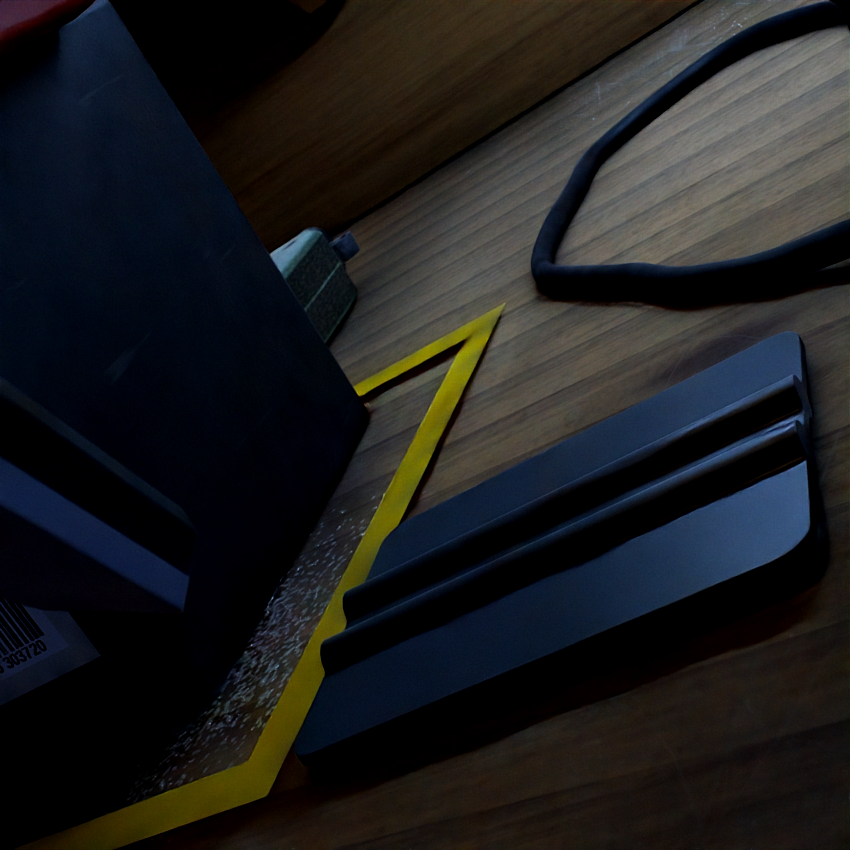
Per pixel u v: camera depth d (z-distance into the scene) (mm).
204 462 298
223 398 314
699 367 261
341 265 515
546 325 345
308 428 341
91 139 306
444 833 184
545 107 621
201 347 314
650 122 460
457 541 241
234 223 347
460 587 225
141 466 279
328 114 675
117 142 315
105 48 325
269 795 227
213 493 297
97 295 287
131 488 107
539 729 191
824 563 180
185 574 116
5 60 290
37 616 271
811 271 260
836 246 251
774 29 434
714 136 393
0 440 92
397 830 192
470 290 426
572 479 240
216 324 322
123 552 106
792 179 318
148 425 286
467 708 209
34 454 95
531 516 232
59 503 98
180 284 316
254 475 313
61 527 98
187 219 328
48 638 273
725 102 418
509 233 457
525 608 211
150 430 286
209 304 323
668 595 187
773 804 148
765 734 159
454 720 208
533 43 624
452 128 658
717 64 456
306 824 210
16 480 93
